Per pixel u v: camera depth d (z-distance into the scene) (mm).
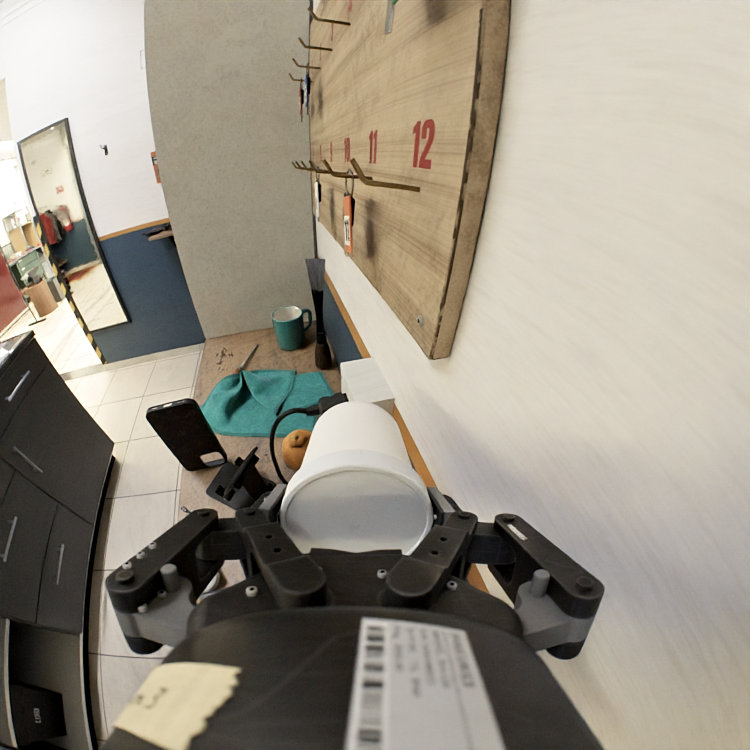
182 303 1820
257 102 415
